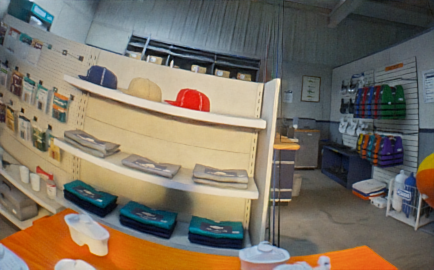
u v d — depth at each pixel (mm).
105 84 963
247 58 4892
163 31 4989
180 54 4514
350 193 2710
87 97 1040
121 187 878
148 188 935
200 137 1167
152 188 943
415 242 1144
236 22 5571
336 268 446
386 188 2620
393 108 2725
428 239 1130
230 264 441
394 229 1485
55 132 859
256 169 1129
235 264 446
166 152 1071
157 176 820
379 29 6572
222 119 1015
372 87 3148
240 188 899
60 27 3325
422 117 2515
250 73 5120
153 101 1019
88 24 4375
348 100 4355
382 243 1257
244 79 4700
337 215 1980
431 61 2645
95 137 932
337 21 5794
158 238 643
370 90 3143
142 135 1071
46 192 546
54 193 562
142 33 4800
